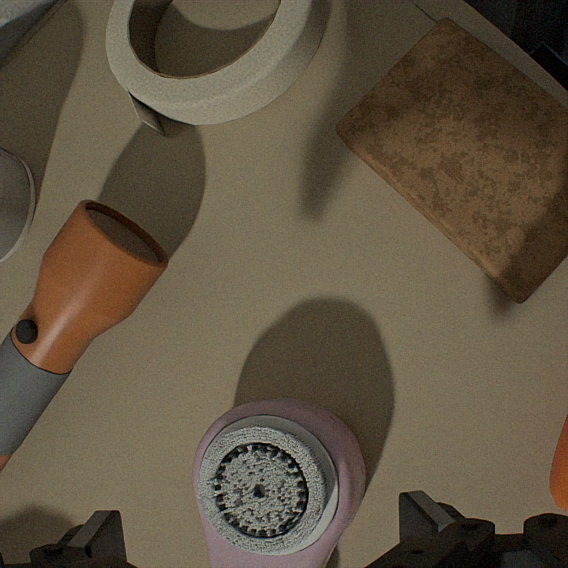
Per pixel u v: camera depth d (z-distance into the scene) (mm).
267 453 218
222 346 269
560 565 106
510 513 224
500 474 227
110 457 282
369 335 250
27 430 279
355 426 248
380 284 251
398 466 240
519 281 210
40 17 331
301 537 210
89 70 311
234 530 219
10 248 306
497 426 230
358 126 234
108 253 240
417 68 229
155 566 269
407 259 248
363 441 246
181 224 282
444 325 241
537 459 223
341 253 257
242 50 282
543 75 237
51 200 309
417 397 241
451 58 225
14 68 331
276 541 214
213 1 291
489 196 216
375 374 247
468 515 229
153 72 267
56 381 269
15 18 319
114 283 246
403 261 249
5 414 265
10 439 273
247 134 276
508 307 234
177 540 267
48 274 246
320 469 216
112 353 287
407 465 239
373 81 260
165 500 270
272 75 254
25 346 258
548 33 873
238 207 274
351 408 249
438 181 222
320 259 260
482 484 229
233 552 226
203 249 277
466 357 237
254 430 220
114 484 280
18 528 296
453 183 221
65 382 294
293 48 250
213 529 221
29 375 260
